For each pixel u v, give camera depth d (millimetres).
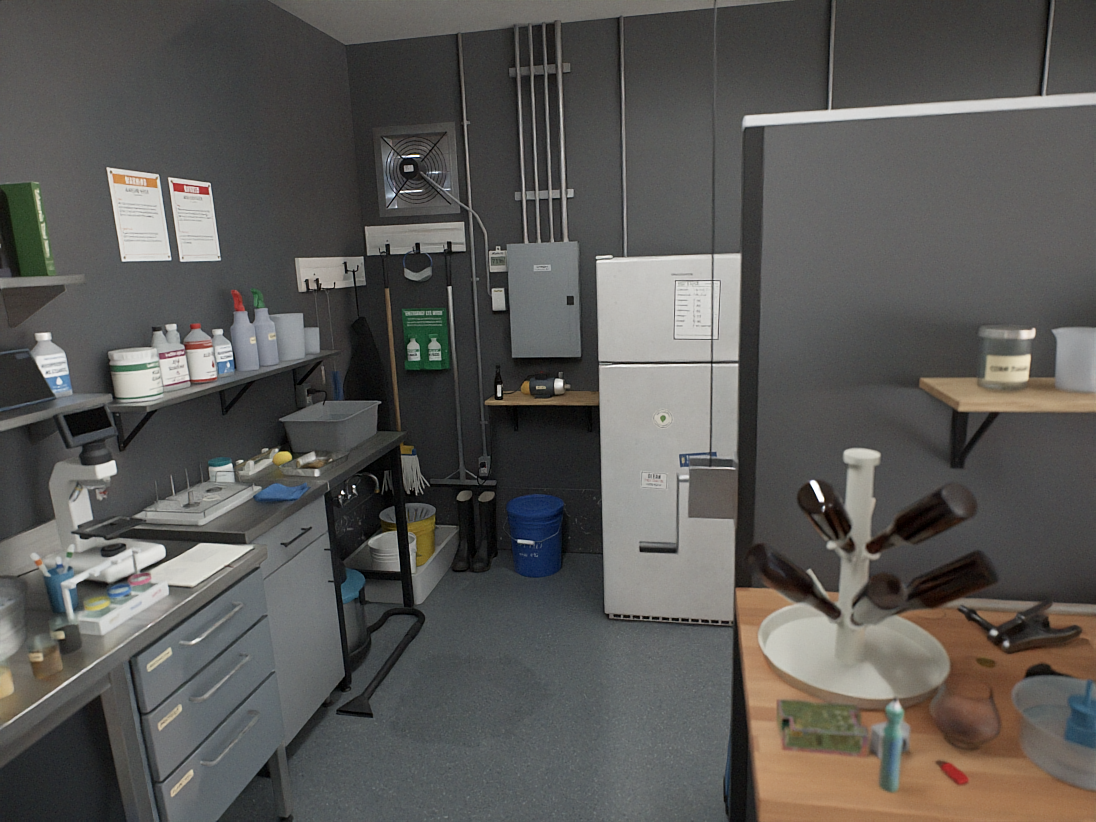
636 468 3126
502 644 3162
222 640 1837
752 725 1193
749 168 1485
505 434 4028
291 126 3223
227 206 2788
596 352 3825
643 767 2373
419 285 3927
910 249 1463
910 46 3234
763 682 1310
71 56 2081
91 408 1809
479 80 3624
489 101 3638
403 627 3339
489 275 3841
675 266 2903
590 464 3973
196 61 2605
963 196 1423
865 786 1048
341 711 2726
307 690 2512
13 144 1906
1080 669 1309
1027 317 1450
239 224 2862
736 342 2925
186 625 1705
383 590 3569
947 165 1416
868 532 1295
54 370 1872
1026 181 1396
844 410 1560
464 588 3712
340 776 2382
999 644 1402
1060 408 1257
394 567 3600
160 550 1907
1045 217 1404
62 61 2051
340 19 3318
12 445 1911
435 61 3644
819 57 3313
